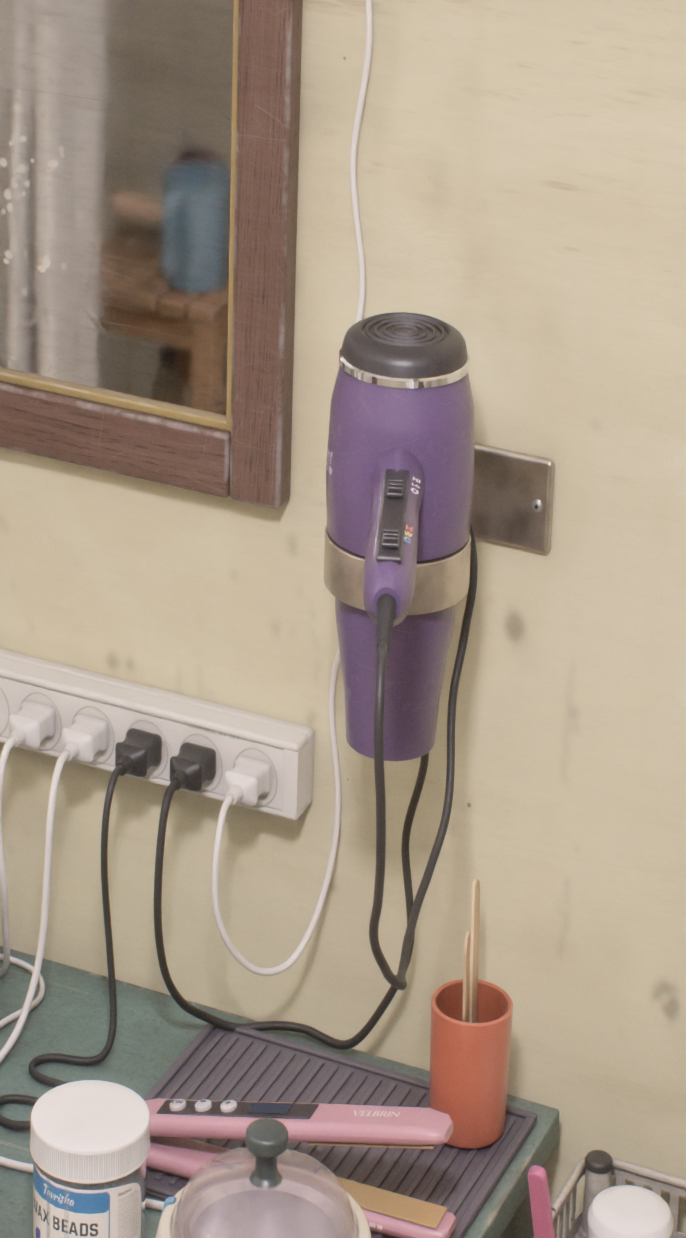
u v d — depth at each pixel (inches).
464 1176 89.22
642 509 87.09
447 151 86.55
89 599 95.29
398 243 87.90
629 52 83.67
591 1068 92.61
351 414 82.36
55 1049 94.36
